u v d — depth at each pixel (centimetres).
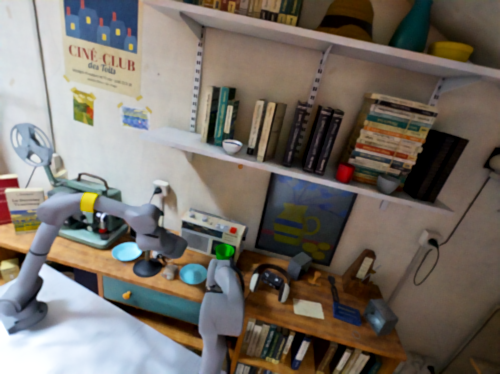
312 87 95.4
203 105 105.7
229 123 93.4
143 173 123.1
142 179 124.6
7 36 107.3
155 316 120.3
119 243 114.8
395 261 120.3
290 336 104.6
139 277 99.8
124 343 78.2
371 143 87.5
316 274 113.3
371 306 104.5
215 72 99.9
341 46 73.6
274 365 110.9
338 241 119.0
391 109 82.0
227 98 89.7
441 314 128.1
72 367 69.8
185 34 96.2
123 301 105.9
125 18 97.2
